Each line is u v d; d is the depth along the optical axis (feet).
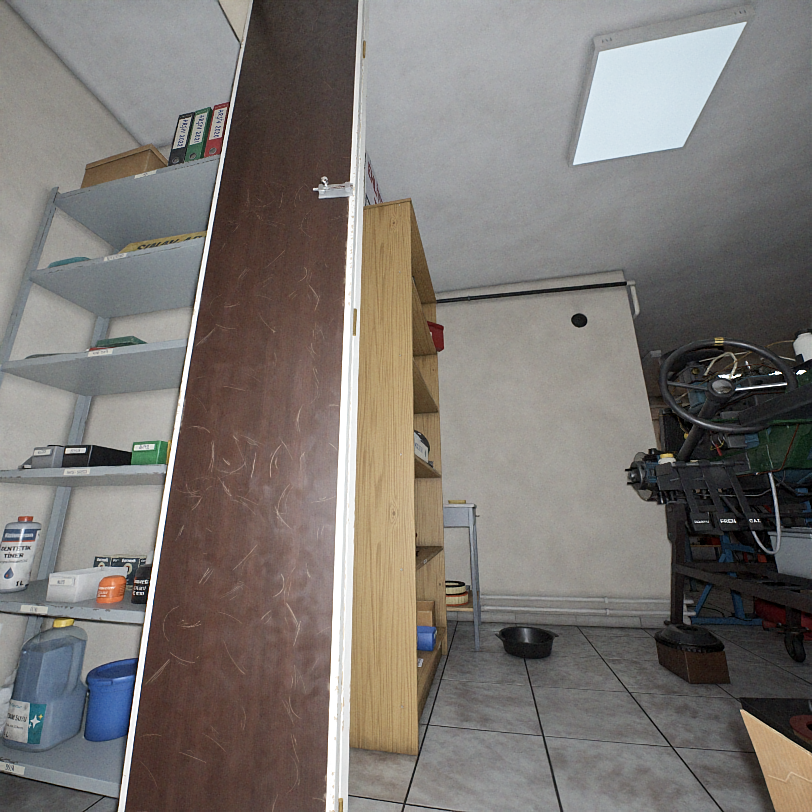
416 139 6.571
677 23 4.874
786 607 6.004
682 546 6.146
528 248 9.334
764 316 12.599
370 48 5.243
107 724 3.345
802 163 6.969
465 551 9.122
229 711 1.923
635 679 5.495
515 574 8.755
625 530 8.514
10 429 4.475
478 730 4.263
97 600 3.408
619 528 8.551
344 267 2.604
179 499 2.259
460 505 7.482
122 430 5.090
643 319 12.798
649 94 5.635
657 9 4.801
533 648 6.347
